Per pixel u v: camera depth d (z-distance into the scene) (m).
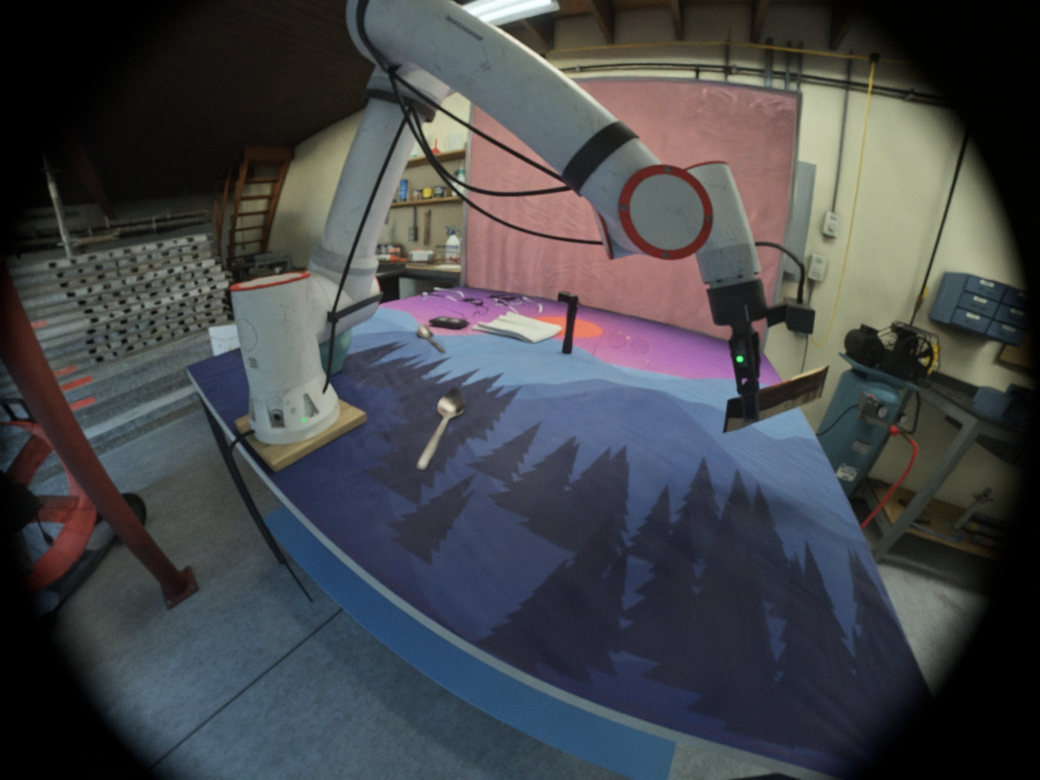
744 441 0.488
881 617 0.169
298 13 0.830
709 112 0.816
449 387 0.609
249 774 0.360
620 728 0.469
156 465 1.258
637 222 0.227
